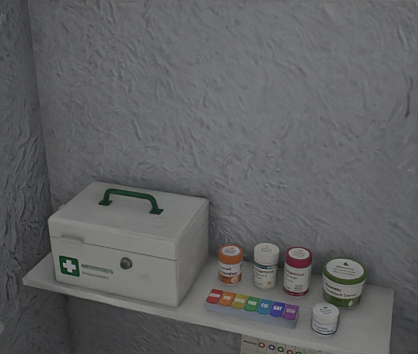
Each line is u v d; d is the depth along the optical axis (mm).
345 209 1187
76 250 1181
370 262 1219
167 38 1159
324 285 1163
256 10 1078
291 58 1095
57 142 1355
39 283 1240
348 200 1177
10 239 1291
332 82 1088
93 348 1610
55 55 1259
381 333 1092
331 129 1127
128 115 1262
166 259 1114
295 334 1089
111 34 1195
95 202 1235
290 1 1052
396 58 1033
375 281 1234
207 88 1176
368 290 1217
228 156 1224
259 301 1142
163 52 1174
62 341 1586
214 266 1298
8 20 1176
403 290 1221
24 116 1276
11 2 1176
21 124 1269
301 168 1181
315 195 1196
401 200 1140
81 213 1190
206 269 1287
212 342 1457
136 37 1180
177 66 1177
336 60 1069
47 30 1240
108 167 1337
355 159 1136
